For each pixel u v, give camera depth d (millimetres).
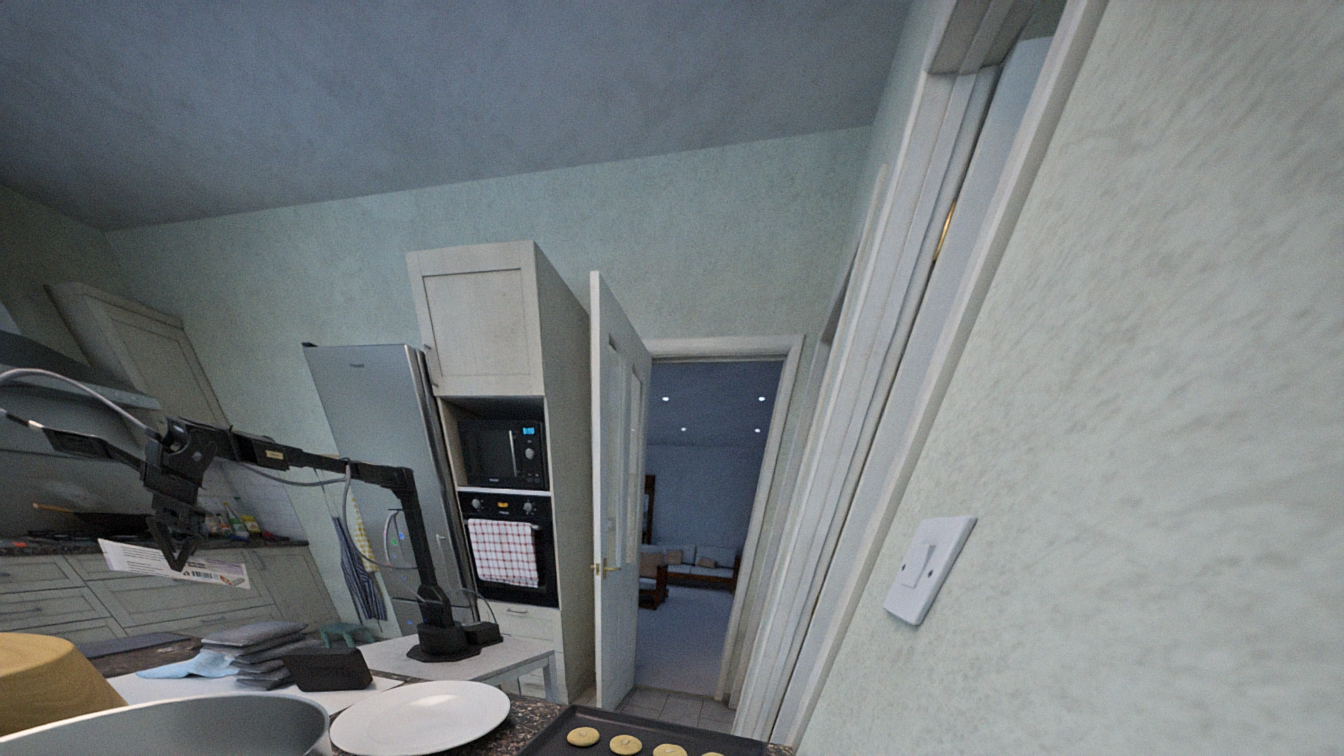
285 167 1658
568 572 2152
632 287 1711
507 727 580
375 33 1163
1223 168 150
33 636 379
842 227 1461
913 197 724
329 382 1704
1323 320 114
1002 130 642
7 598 1830
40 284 2020
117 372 2192
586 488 2163
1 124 1551
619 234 1630
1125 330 179
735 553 7546
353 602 3231
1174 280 161
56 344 2099
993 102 640
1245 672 115
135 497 2470
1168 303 161
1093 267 206
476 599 2283
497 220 1707
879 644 384
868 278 798
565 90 1281
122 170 1735
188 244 2090
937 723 262
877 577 426
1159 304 165
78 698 365
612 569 1810
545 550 1971
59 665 355
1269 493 118
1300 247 122
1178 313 156
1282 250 127
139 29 1196
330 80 1302
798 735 602
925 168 703
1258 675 112
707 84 1235
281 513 2938
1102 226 205
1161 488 149
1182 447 145
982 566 248
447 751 512
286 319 2168
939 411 356
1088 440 187
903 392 847
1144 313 171
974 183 677
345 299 2035
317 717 377
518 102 1329
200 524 571
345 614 3381
